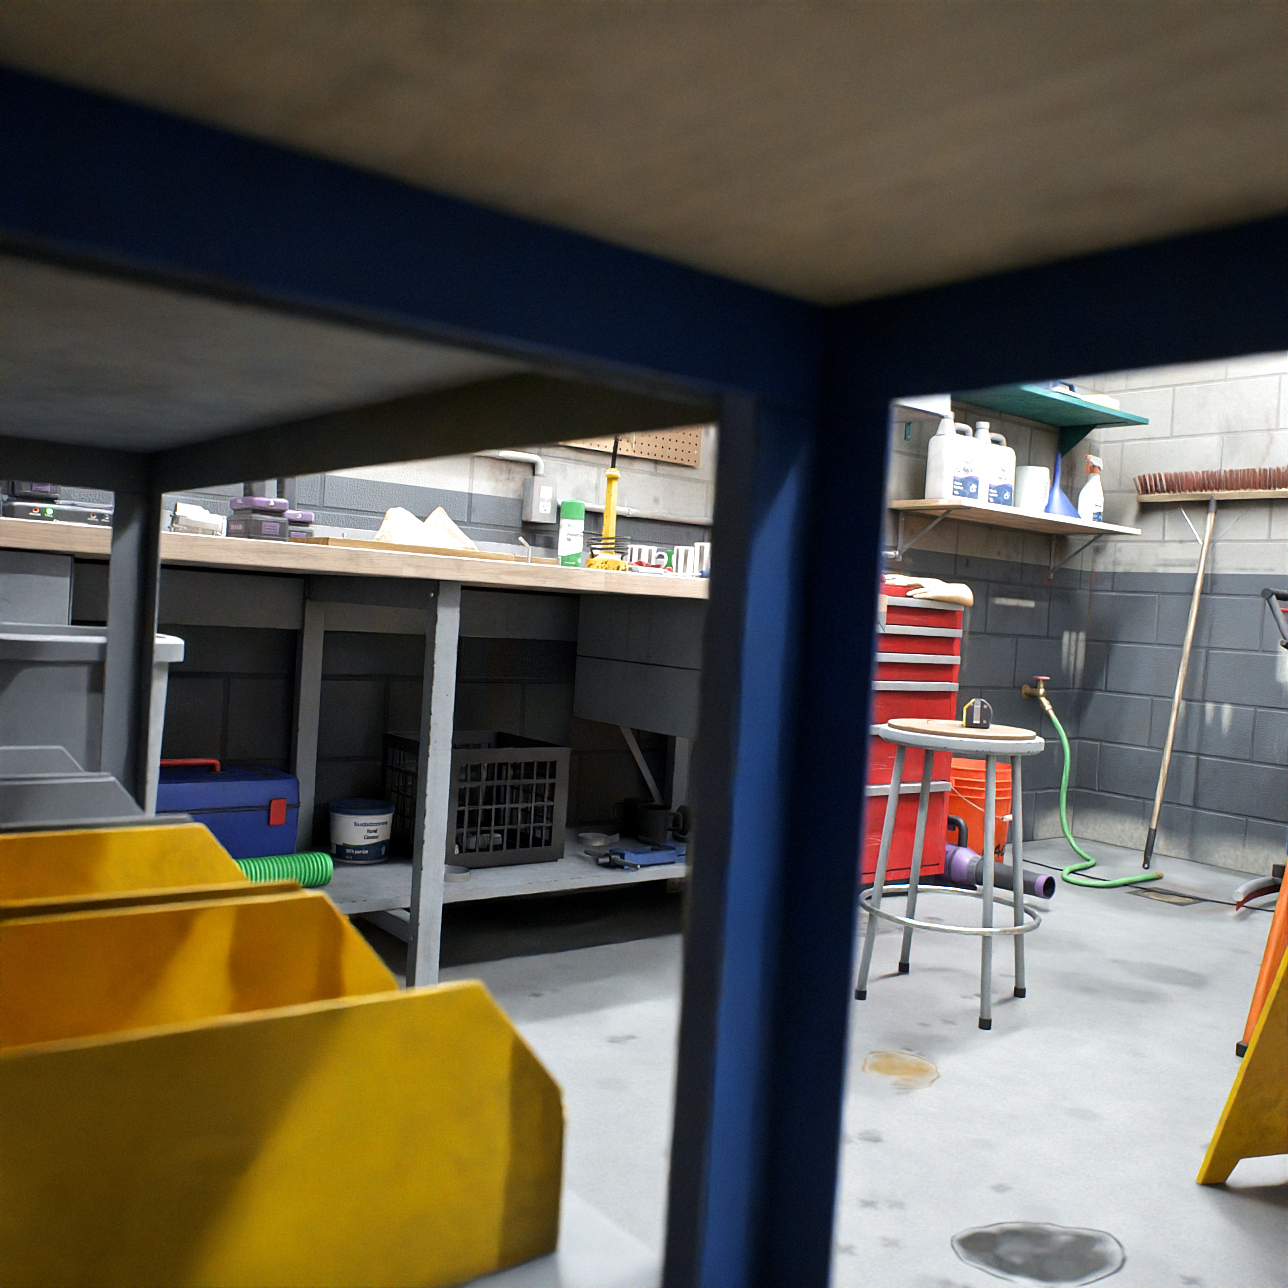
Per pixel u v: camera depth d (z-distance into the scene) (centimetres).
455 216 37.5
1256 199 33.2
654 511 350.6
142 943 58.6
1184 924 353.8
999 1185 179.0
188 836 79.3
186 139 32.4
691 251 41.5
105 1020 57.7
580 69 27.9
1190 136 29.4
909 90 27.9
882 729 266.3
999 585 457.4
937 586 361.2
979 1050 236.5
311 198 34.6
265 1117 45.5
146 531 121.6
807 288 45.3
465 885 259.9
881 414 46.1
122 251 31.6
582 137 32.0
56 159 30.5
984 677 455.0
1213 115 28.1
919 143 30.9
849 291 45.3
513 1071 52.2
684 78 28.1
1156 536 473.0
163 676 128.5
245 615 273.4
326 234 35.0
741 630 46.7
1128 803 478.5
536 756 283.7
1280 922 243.1
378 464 79.7
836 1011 46.8
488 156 33.8
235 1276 45.1
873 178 33.6
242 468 100.0
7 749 108.5
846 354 47.1
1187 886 409.8
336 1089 47.2
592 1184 171.5
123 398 84.4
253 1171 45.3
